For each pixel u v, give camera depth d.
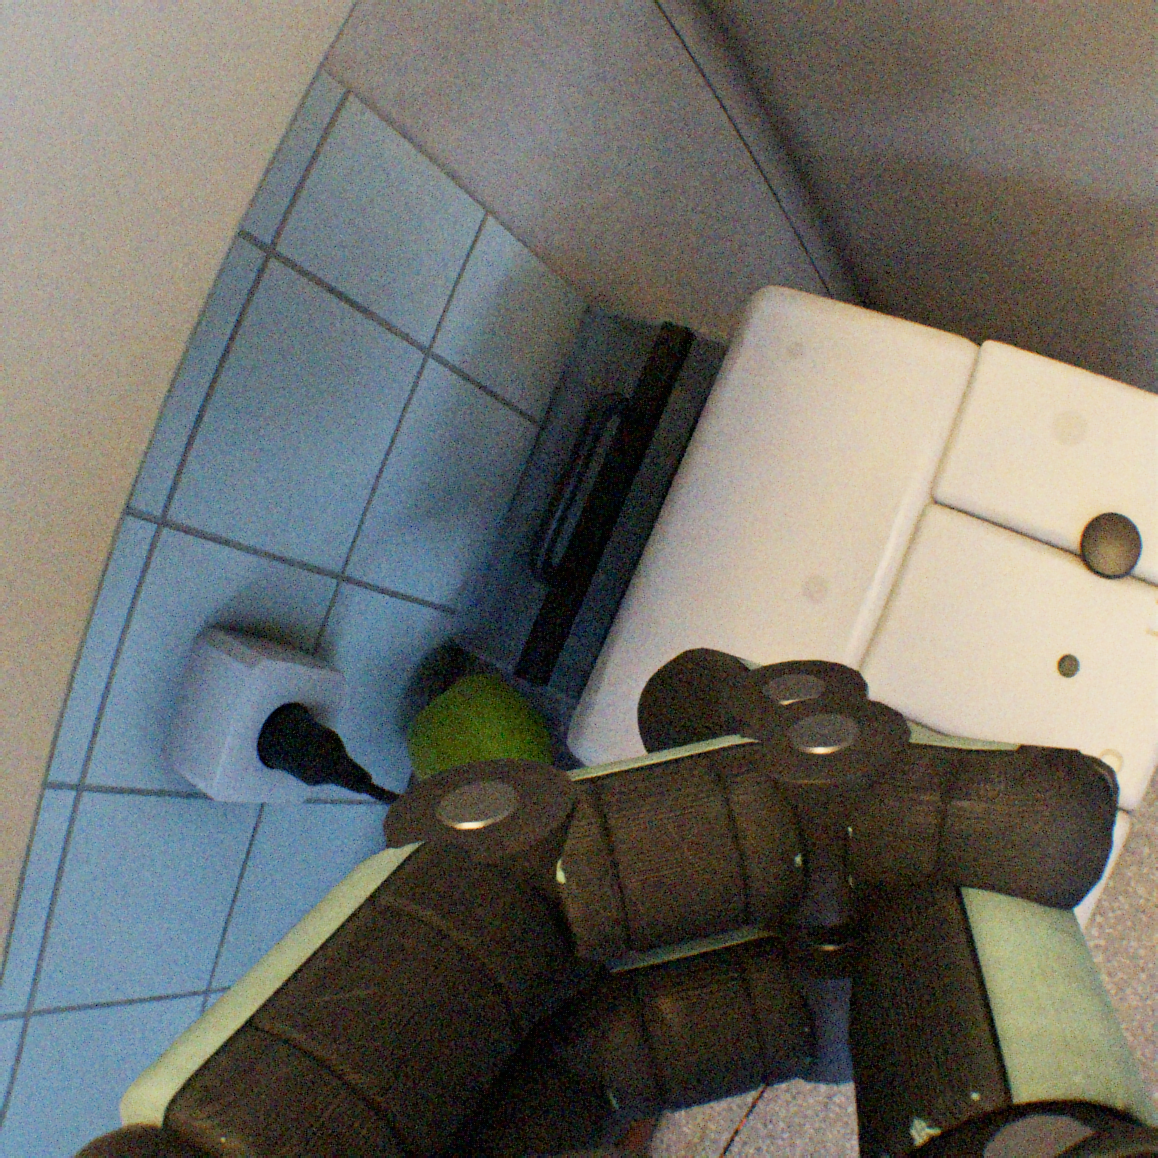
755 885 0.109
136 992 0.549
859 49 0.754
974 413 0.332
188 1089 0.072
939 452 0.337
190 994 0.593
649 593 0.373
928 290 1.190
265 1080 0.073
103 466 0.100
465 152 0.602
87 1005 0.515
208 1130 0.068
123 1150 0.066
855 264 1.207
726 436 0.372
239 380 0.505
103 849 0.505
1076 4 0.581
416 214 0.577
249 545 0.546
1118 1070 0.075
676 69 0.771
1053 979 0.086
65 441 0.095
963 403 0.336
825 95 0.850
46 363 0.090
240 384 0.507
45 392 0.091
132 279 0.096
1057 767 0.102
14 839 0.100
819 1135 0.560
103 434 0.099
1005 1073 0.075
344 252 0.539
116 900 0.521
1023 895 0.098
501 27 0.587
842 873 0.112
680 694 0.174
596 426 0.426
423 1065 0.082
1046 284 1.027
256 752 0.524
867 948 0.105
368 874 0.104
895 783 0.108
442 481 0.677
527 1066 0.111
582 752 0.374
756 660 0.350
